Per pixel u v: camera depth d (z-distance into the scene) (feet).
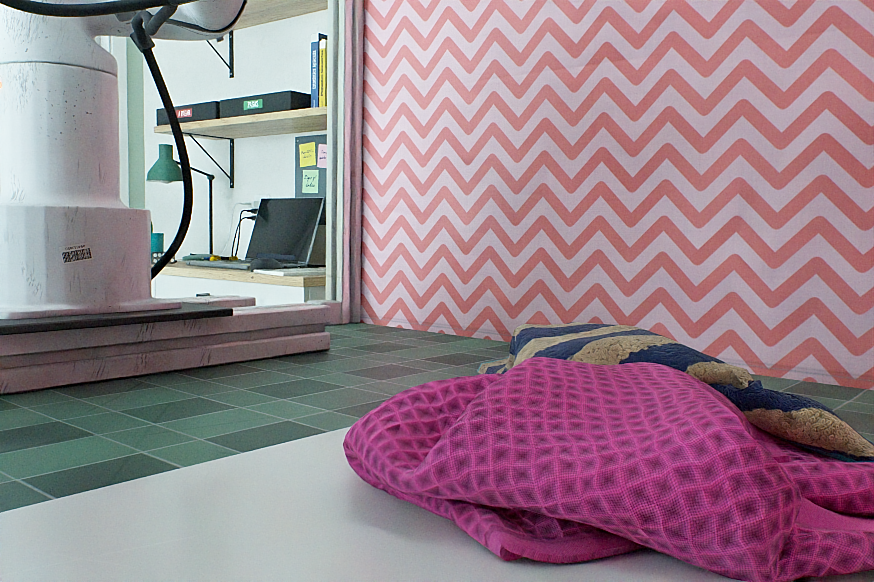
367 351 2.300
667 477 0.800
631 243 2.254
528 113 2.459
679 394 0.969
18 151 1.795
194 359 1.960
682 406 0.914
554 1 2.379
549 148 2.416
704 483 0.789
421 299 2.791
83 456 1.213
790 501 0.795
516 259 2.517
